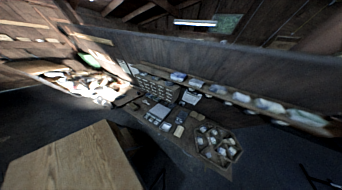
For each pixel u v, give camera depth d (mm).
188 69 582
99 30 776
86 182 423
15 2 1388
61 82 949
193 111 938
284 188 1027
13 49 1586
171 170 1036
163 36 491
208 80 554
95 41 951
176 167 1067
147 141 1288
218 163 598
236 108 628
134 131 1350
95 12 2150
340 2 1190
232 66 421
